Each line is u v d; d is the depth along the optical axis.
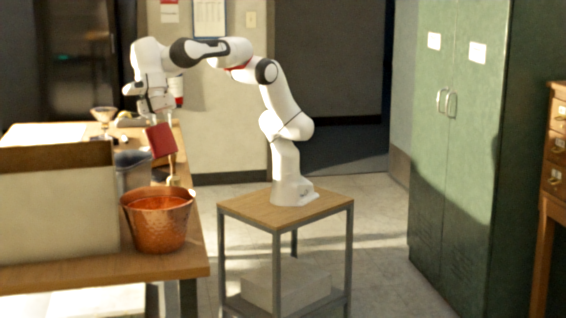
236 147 4.799
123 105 5.840
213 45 2.218
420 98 3.350
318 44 6.436
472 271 2.882
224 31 4.529
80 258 1.824
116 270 1.757
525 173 2.691
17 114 5.873
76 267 1.770
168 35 4.479
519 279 2.816
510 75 2.561
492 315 2.826
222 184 4.837
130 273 1.745
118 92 5.335
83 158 2.063
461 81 2.898
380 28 6.562
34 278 1.704
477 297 2.847
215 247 3.773
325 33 6.427
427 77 3.252
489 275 2.776
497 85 2.598
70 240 1.812
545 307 2.891
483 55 2.691
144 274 1.754
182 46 2.097
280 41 6.330
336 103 6.636
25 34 5.729
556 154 2.534
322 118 6.632
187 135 4.683
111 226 1.841
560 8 2.546
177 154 2.828
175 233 1.851
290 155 2.719
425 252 3.381
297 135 2.650
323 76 6.530
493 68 2.622
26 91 5.845
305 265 3.004
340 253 3.727
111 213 1.832
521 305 2.854
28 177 1.736
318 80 6.527
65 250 1.815
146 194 1.968
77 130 3.184
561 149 2.497
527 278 2.826
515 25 2.514
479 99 2.746
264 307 2.801
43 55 5.121
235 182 4.859
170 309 3.090
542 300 2.745
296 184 2.752
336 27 6.441
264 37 4.654
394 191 4.773
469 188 2.872
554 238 2.811
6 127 5.876
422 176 3.372
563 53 2.599
